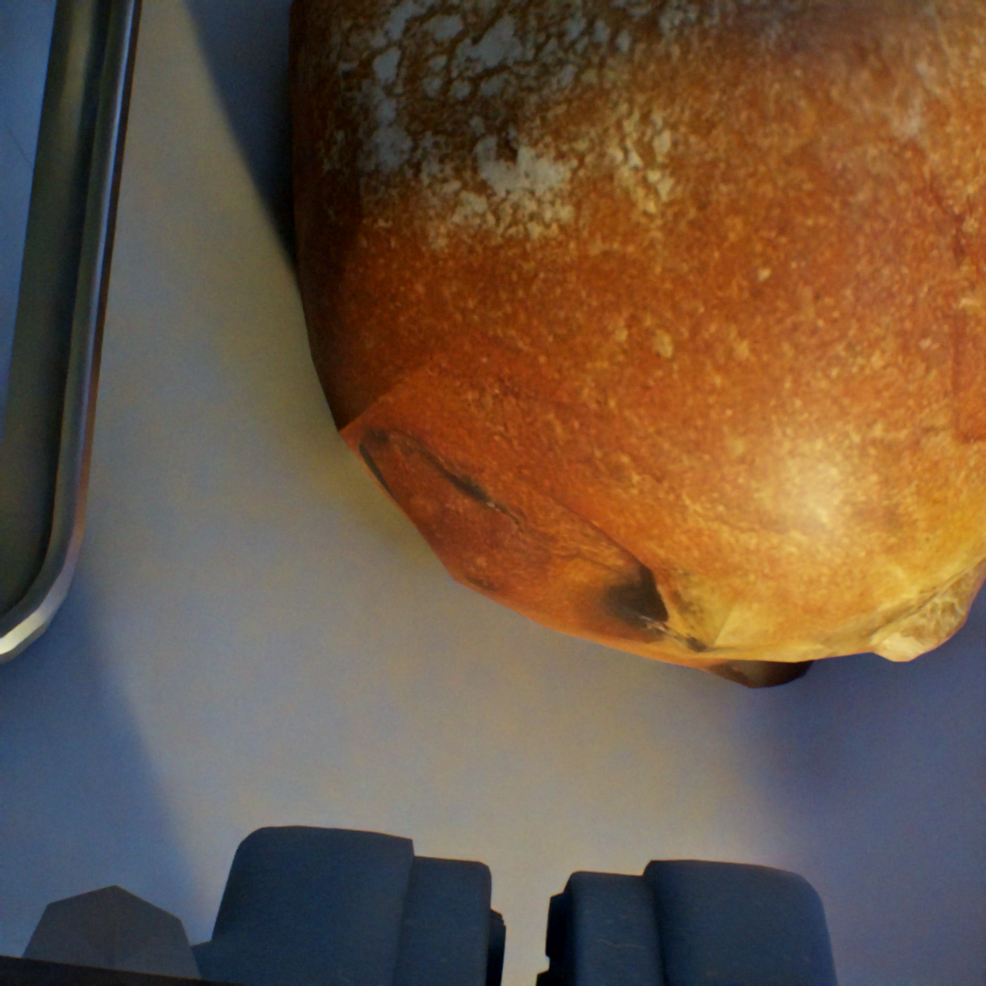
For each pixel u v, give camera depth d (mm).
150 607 232
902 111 189
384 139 202
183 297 237
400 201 200
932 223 192
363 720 235
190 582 233
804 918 86
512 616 240
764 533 202
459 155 198
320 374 228
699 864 90
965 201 194
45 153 232
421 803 235
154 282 237
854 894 244
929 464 201
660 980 80
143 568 232
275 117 242
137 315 236
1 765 226
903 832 246
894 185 190
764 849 242
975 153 193
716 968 80
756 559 204
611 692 241
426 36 201
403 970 80
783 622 211
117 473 233
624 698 241
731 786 243
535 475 204
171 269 237
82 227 226
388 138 201
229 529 235
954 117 191
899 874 245
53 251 229
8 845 225
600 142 191
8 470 226
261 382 238
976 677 251
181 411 235
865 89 188
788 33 188
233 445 236
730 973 80
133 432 234
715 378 193
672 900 85
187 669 232
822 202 189
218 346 237
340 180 206
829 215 189
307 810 232
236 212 240
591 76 191
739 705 244
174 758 230
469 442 205
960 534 209
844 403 194
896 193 190
